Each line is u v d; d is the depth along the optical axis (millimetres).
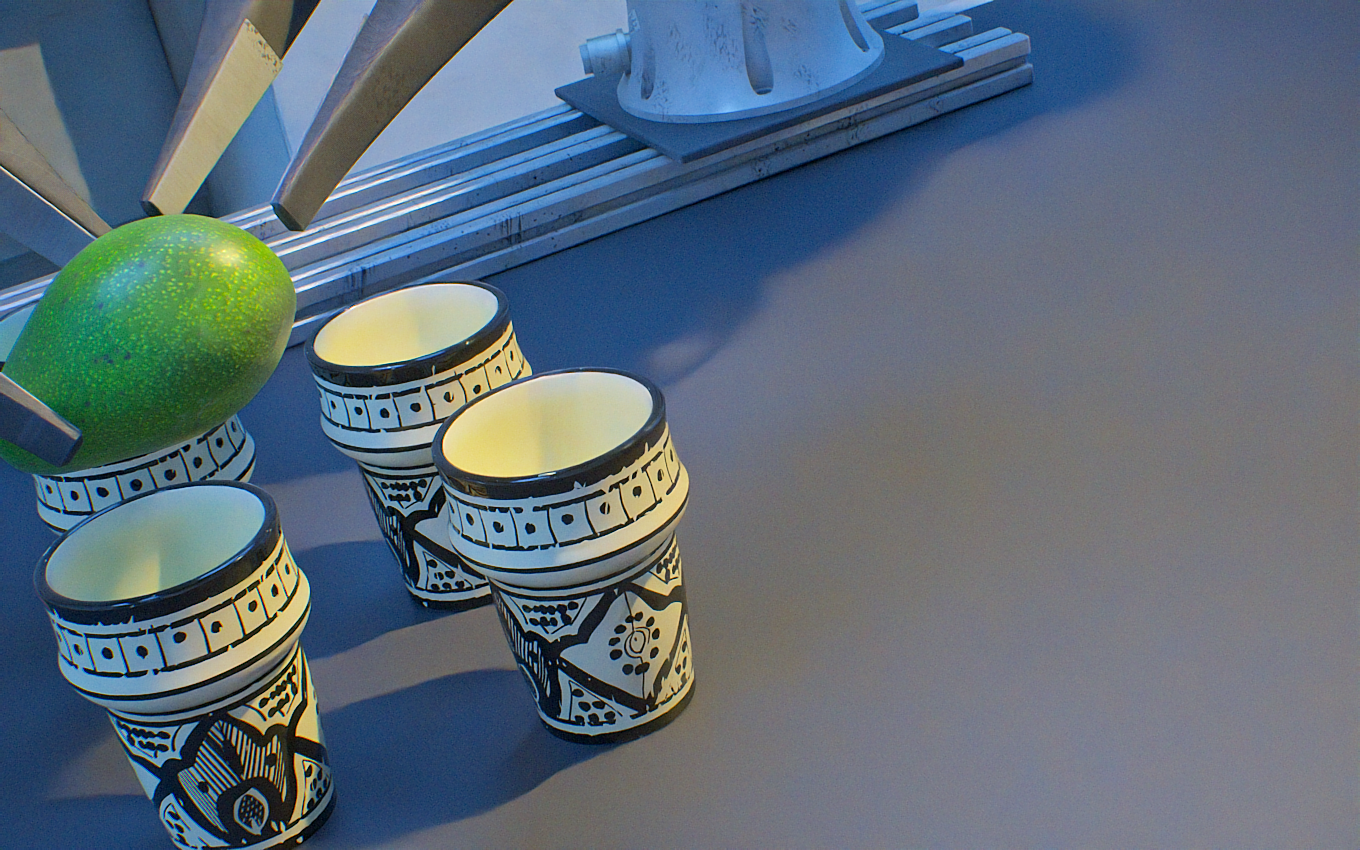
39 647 869
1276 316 921
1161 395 878
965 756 686
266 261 544
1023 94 1236
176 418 539
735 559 825
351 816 721
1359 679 682
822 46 1190
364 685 795
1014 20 1364
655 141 1177
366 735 764
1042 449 856
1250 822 631
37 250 583
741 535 841
